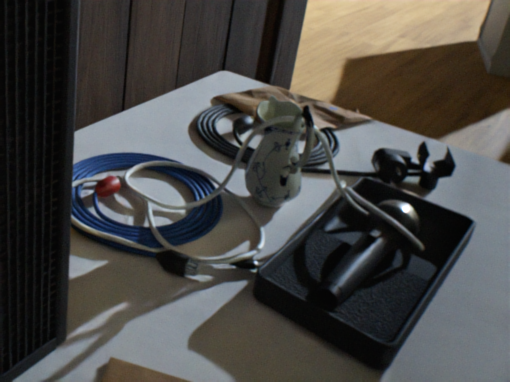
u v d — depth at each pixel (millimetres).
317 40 3874
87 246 634
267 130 686
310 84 3150
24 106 387
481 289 603
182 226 667
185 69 1113
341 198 692
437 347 529
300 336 533
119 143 851
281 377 491
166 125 912
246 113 946
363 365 507
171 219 687
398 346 500
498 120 2843
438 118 2829
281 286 548
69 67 402
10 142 413
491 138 2657
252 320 548
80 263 609
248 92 1043
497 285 610
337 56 3596
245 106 961
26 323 465
